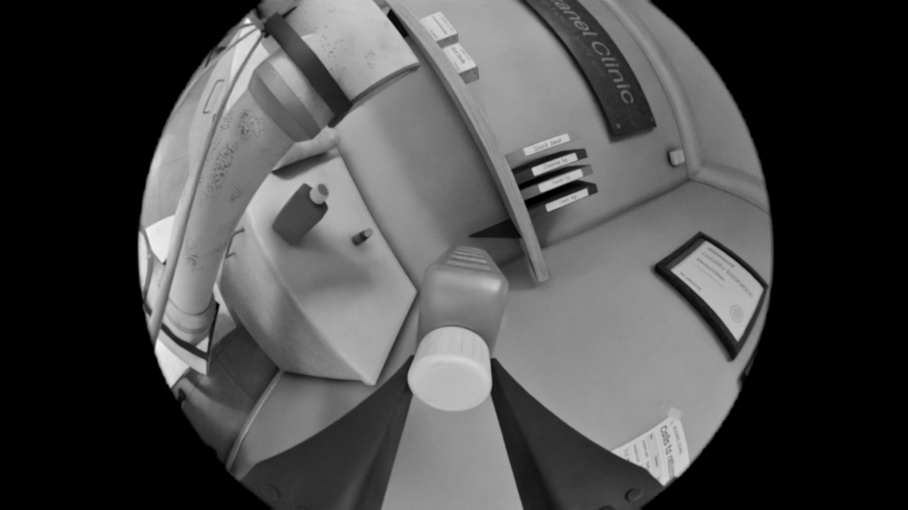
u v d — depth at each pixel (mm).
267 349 558
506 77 475
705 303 138
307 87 81
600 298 368
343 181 606
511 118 538
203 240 68
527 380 299
